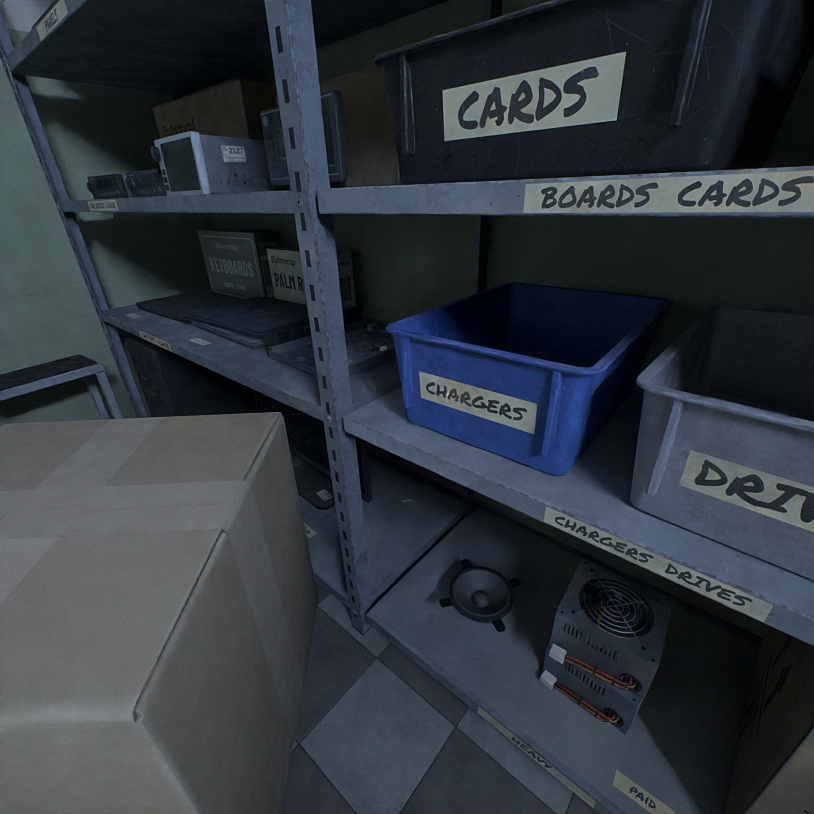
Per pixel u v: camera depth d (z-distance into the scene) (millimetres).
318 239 551
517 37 350
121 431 718
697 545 406
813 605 346
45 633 387
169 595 420
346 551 825
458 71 393
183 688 392
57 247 1338
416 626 859
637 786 620
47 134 1249
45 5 1175
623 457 541
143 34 845
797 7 310
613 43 312
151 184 1004
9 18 1132
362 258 1146
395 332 555
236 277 1370
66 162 1298
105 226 1416
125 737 338
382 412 672
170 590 425
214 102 1058
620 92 323
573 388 437
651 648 629
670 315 724
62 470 620
